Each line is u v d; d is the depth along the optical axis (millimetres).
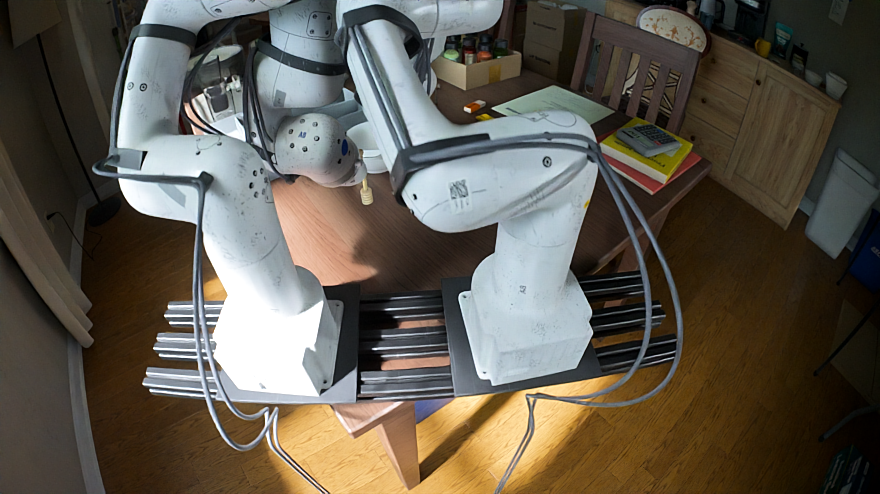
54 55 1421
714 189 2054
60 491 640
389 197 767
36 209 1285
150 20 294
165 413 1147
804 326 1304
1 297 784
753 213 1894
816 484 777
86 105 1750
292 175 533
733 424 1061
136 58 298
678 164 820
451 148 259
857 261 1423
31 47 1272
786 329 1311
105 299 1511
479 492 1016
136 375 1244
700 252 1683
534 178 298
